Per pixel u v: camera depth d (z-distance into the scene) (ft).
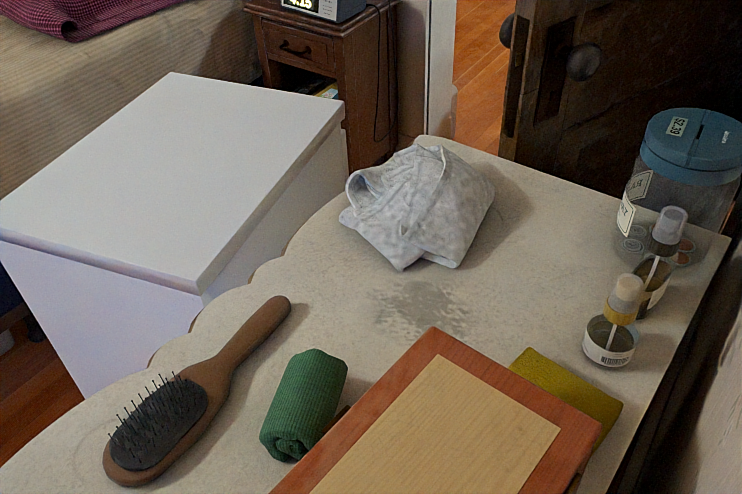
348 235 2.463
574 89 3.069
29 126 4.426
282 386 1.774
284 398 1.720
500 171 2.740
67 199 3.114
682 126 2.024
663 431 3.349
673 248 1.906
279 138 3.461
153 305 2.929
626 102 3.486
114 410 1.906
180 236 2.874
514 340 2.046
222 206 3.028
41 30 4.657
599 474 1.699
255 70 6.123
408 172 2.536
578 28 2.826
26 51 4.641
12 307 4.851
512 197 2.602
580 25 2.823
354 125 5.779
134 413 1.814
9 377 5.192
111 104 4.908
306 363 1.786
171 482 1.727
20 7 4.796
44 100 4.453
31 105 4.394
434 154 2.526
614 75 3.205
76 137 4.756
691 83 3.774
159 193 3.124
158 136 3.520
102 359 3.536
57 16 4.613
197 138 3.491
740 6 3.557
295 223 3.485
